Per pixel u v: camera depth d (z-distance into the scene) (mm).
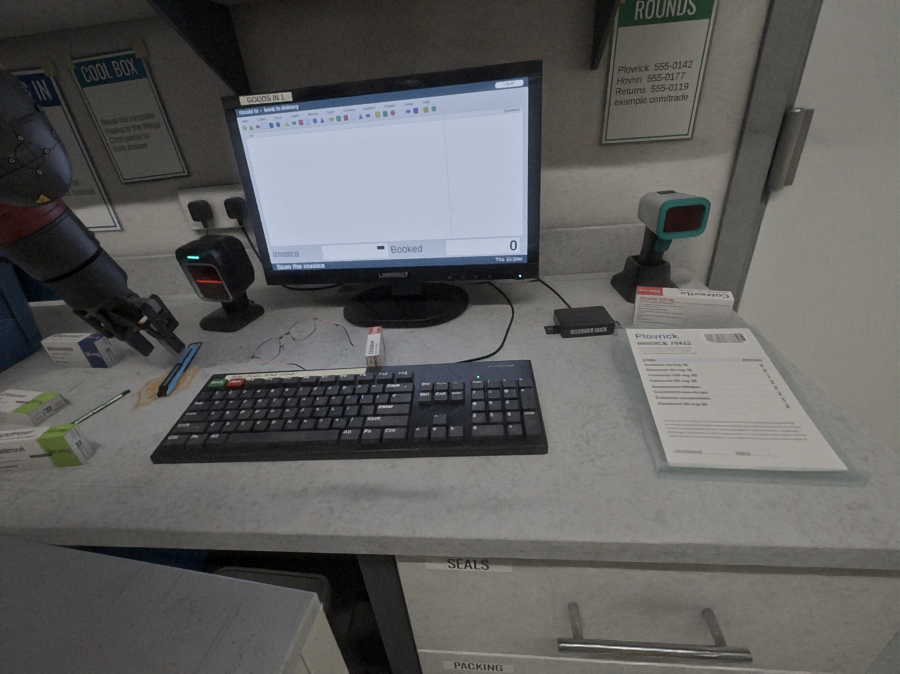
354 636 843
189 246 727
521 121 600
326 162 668
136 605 315
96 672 278
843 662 445
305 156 670
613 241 826
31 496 465
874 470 394
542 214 834
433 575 435
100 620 308
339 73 747
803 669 458
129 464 495
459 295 796
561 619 453
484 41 705
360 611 883
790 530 351
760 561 353
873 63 672
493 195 646
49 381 681
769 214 796
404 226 689
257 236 737
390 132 635
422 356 642
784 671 466
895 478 384
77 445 496
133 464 494
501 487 416
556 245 841
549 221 839
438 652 514
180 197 872
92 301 530
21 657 291
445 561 421
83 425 569
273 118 655
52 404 596
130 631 299
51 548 366
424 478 435
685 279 793
